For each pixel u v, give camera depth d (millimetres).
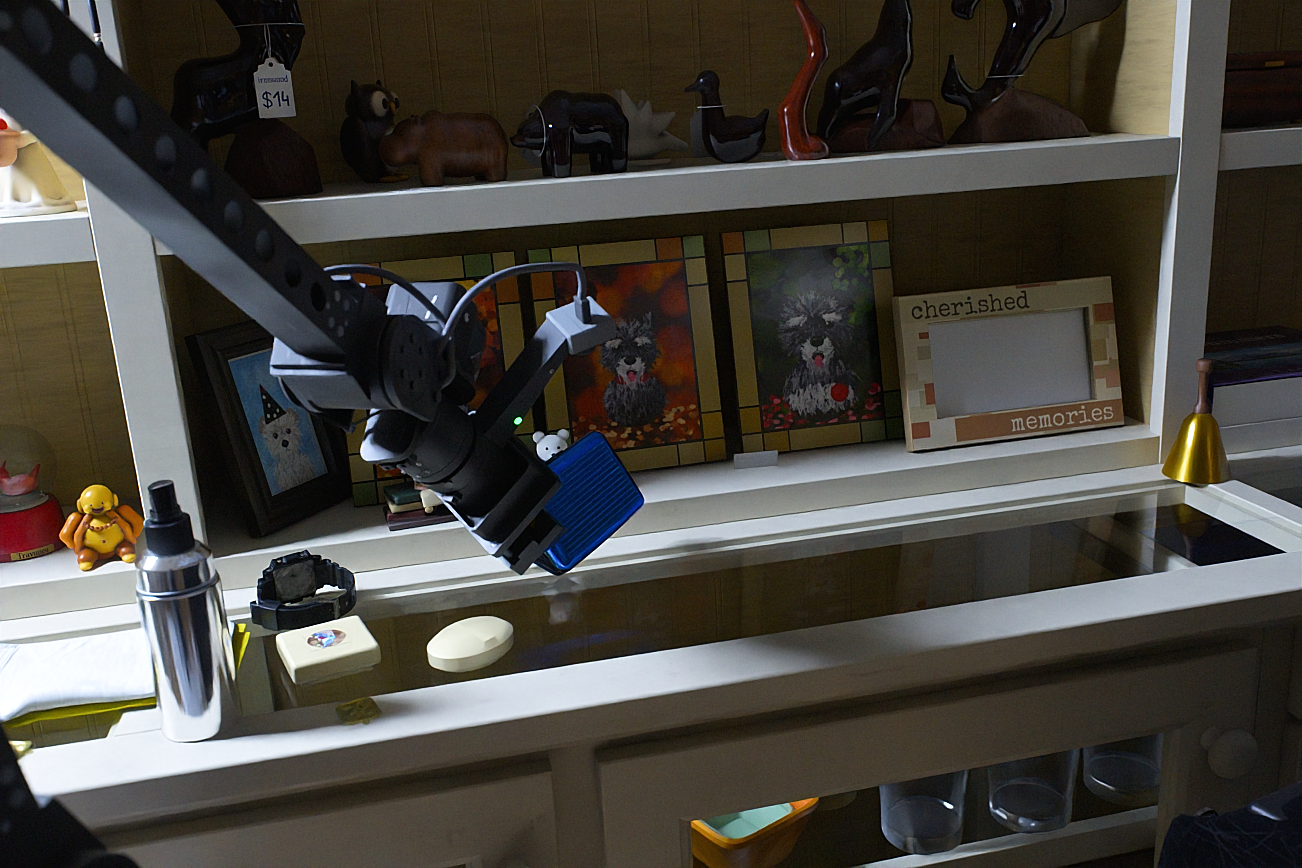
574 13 1127
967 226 1276
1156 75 1122
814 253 1167
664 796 851
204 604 738
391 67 1102
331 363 664
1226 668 938
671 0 1144
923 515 1080
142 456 945
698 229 1209
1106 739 932
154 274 912
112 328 915
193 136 953
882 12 1106
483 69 1121
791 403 1167
